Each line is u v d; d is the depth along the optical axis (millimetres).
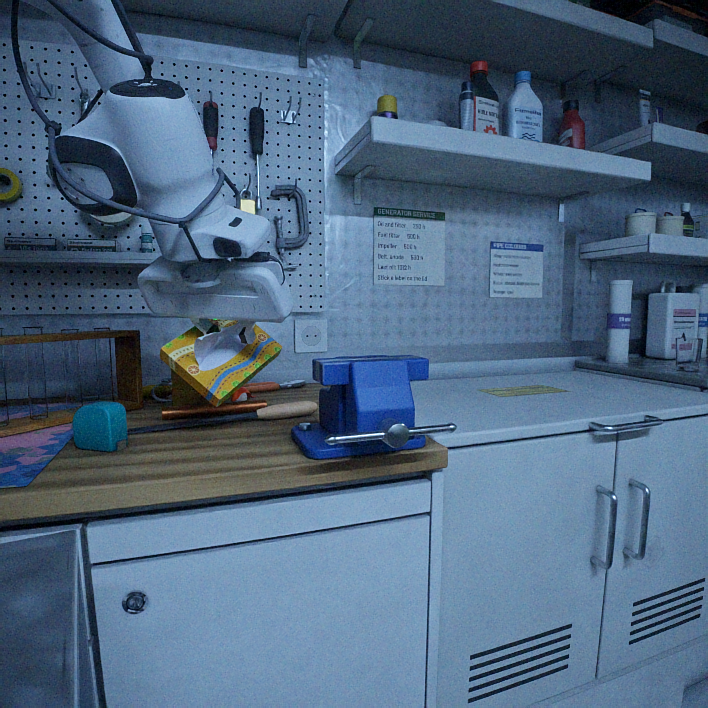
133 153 439
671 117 1493
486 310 1314
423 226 1221
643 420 845
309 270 1110
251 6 947
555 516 794
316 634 596
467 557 739
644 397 984
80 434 602
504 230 1310
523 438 778
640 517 869
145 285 578
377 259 1186
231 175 1030
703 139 1208
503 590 771
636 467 851
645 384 1151
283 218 1078
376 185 1170
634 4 1279
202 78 989
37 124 895
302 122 1071
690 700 1190
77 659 272
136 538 511
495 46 1134
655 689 1041
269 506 559
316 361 567
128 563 512
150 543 516
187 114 440
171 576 527
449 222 1249
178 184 460
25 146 892
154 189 460
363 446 588
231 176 1030
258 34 1040
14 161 888
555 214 1365
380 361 556
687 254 1226
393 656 640
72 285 945
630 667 939
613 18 1057
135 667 523
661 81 1359
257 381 1117
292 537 578
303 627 589
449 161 1024
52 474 513
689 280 1589
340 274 1161
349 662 617
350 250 1164
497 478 743
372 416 535
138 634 521
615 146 1263
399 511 620
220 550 544
